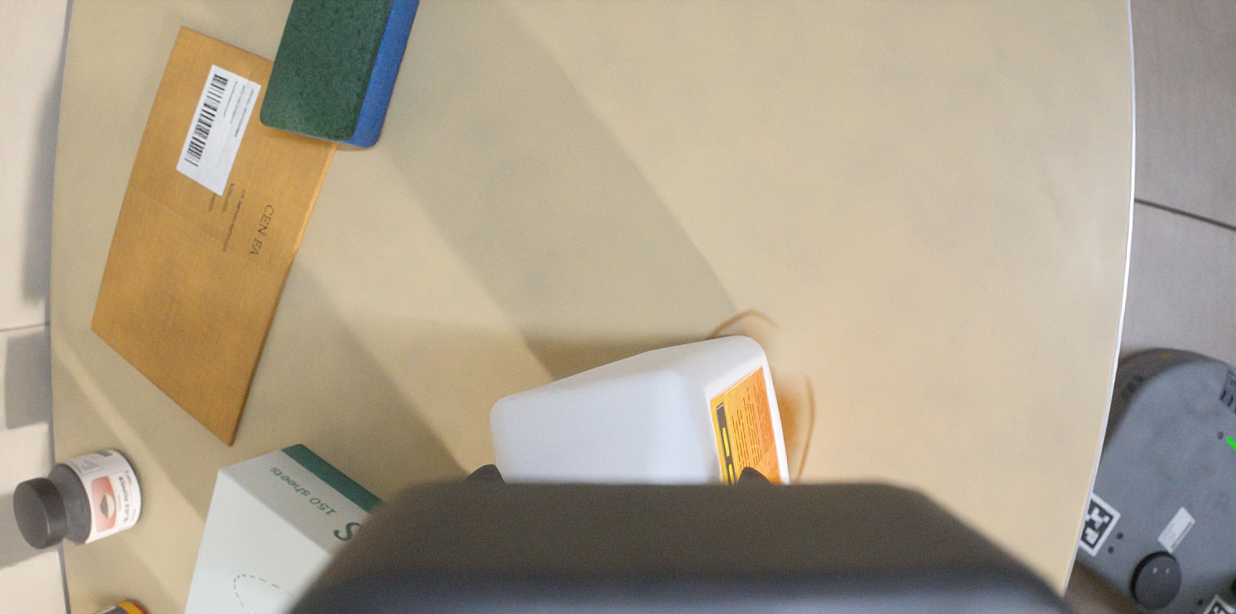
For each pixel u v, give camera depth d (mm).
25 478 636
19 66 543
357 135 420
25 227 592
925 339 338
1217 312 771
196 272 521
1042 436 317
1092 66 272
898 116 324
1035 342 313
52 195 609
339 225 468
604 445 244
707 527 51
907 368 344
